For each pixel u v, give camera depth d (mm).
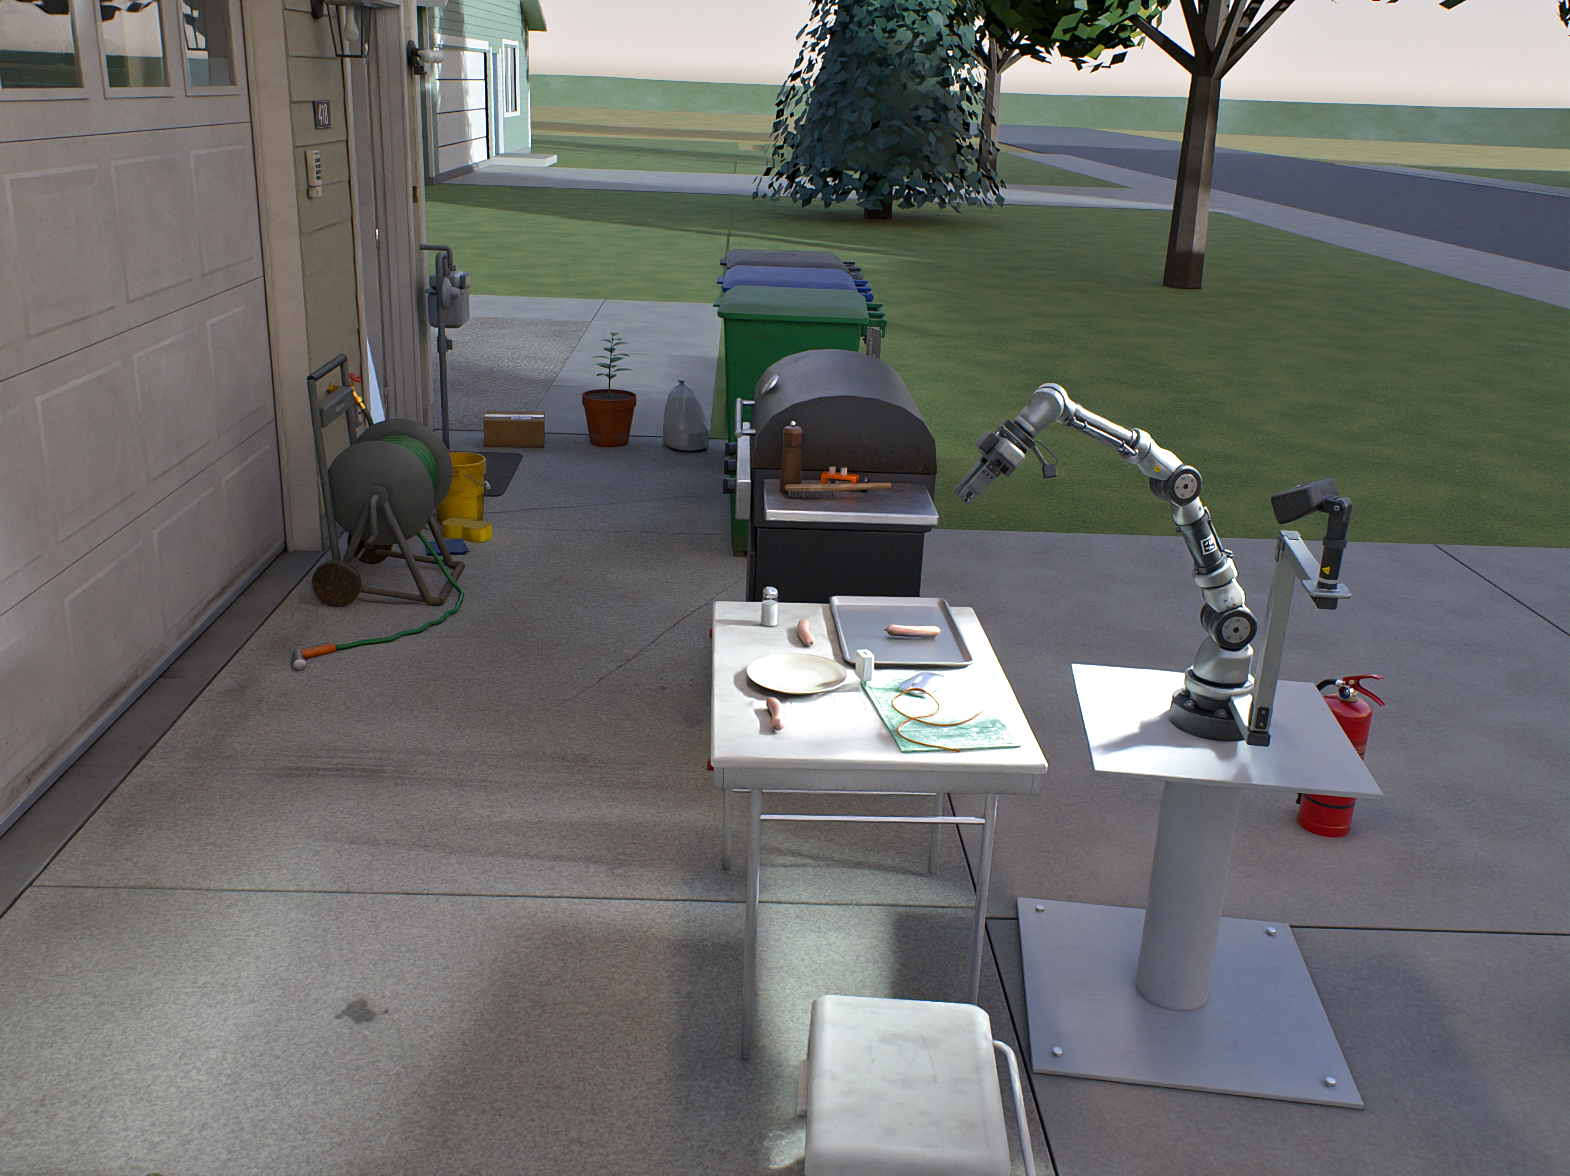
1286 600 2484
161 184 4246
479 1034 2819
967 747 2557
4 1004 2859
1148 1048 2837
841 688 2797
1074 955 3132
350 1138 2535
